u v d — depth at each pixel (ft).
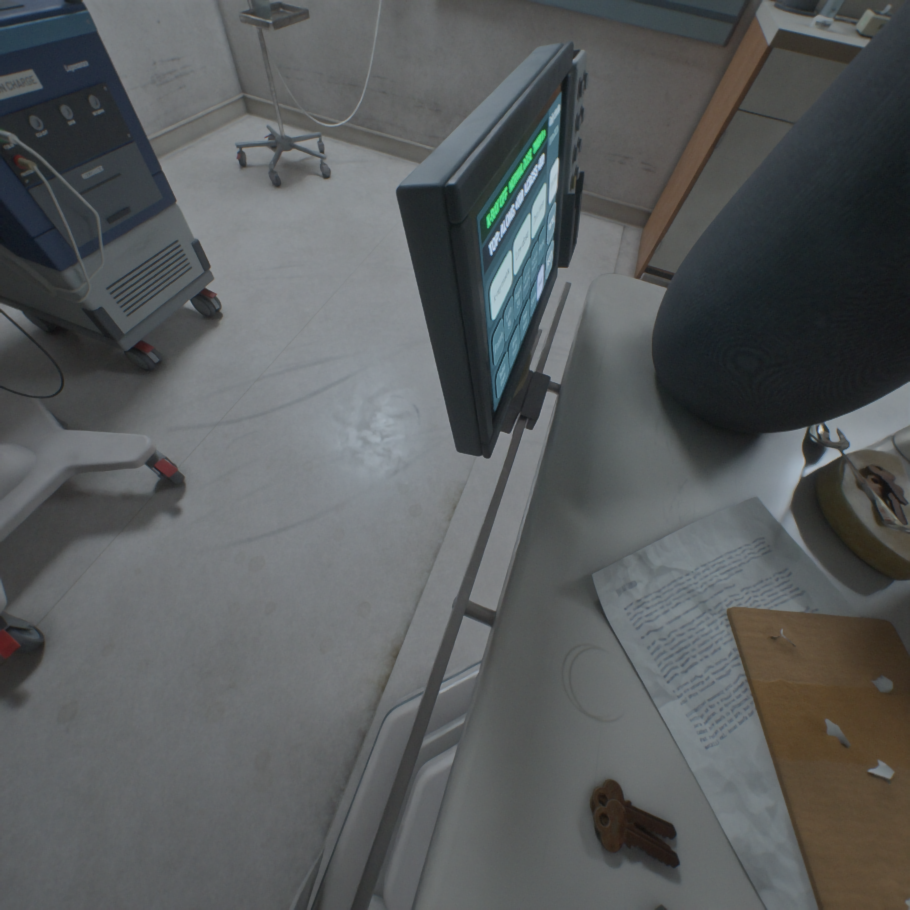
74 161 3.119
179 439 4.080
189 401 4.344
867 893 0.757
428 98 7.044
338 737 2.894
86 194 3.273
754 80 4.314
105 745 2.740
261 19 5.306
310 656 3.153
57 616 3.125
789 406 1.092
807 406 1.075
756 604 1.056
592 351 1.539
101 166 3.302
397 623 3.348
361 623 3.320
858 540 1.142
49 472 3.171
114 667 2.984
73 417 4.093
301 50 7.159
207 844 2.533
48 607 3.152
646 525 1.153
